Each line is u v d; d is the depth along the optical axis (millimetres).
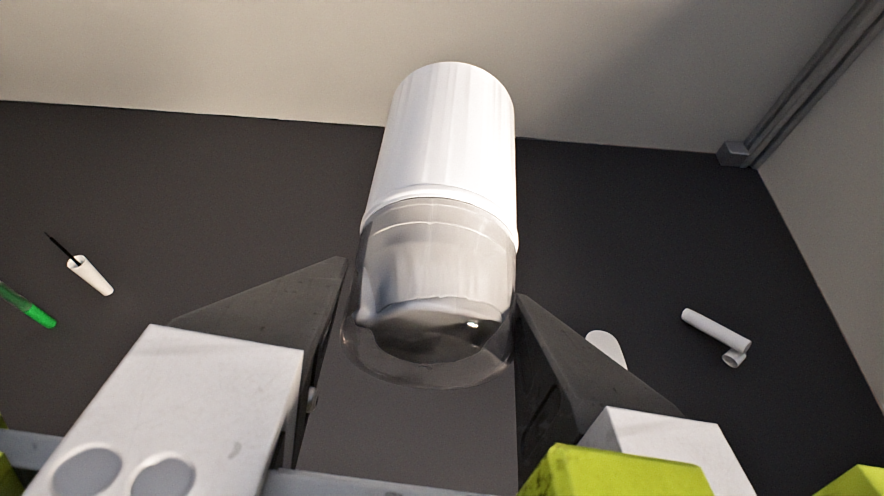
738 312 525
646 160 662
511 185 146
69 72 583
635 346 489
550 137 665
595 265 546
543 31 532
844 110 535
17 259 483
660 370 475
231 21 526
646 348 488
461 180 129
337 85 597
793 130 610
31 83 597
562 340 115
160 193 551
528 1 504
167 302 471
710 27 524
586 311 508
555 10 512
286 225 540
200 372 62
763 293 544
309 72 581
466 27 530
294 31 536
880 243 483
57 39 545
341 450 405
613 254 558
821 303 543
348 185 584
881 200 485
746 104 612
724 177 656
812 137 579
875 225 490
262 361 66
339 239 535
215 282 489
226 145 606
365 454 405
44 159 566
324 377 441
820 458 436
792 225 603
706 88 592
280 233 533
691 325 510
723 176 657
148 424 54
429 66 164
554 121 641
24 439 62
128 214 529
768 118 618
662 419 79
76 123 606
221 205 548
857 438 451
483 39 542
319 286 110
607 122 641
